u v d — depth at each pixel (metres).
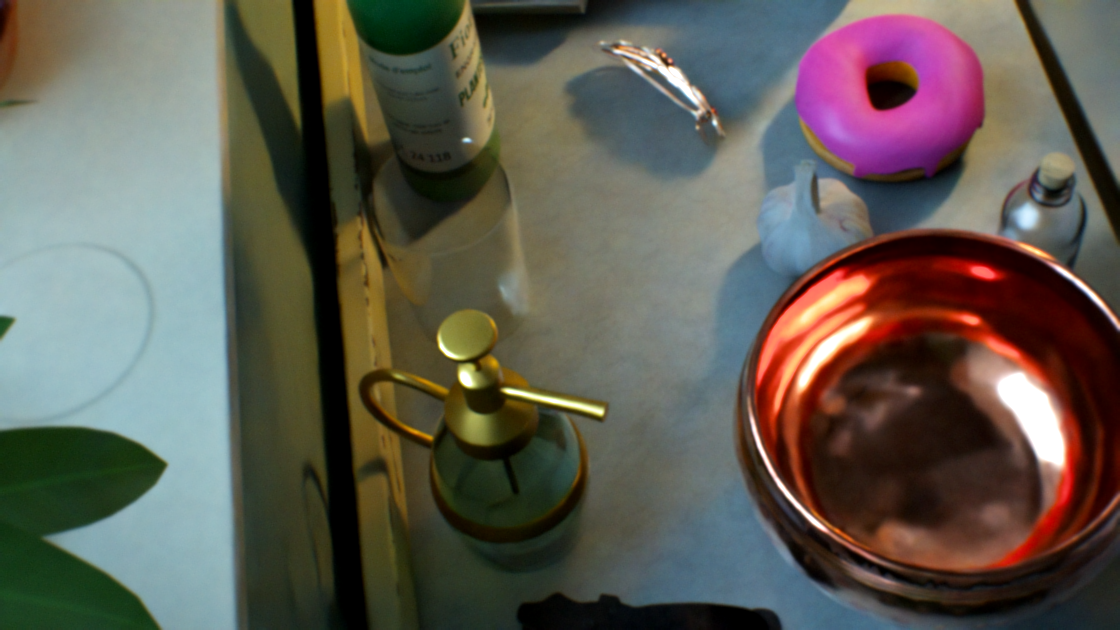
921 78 0.817
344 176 0.793
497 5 0.881
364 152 0.837
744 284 0.794
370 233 0.797
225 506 0.537
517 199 0.837
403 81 0.750
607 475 0.742
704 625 0.680
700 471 0.739
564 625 0.681
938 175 0.820
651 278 0.801
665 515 0.728
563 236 0.821
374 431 0.710
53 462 0.468
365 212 0.793
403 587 0.682
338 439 0.761
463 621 0.709
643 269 0.805
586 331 0.787
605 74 0.879
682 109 0.860
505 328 0.793
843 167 0.812
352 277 0.758
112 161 0.626
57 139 0.635
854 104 0.801
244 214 0.638
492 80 0.884
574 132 0.858
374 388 0.723
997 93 0.846
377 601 0.665
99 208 0.614
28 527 0.450
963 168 0.821
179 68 0.651
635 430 0.754
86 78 0.652
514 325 0.793
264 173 0.699
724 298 0.790
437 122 0.778
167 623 0.515
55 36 0.668
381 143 0.867
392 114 0.782
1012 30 0.869
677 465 0.742
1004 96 0.844
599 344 0.782
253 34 0.737
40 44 0.666
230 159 0.645
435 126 0.780
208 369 0.568
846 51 0.824
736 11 0.896
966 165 0.822
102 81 0.651
